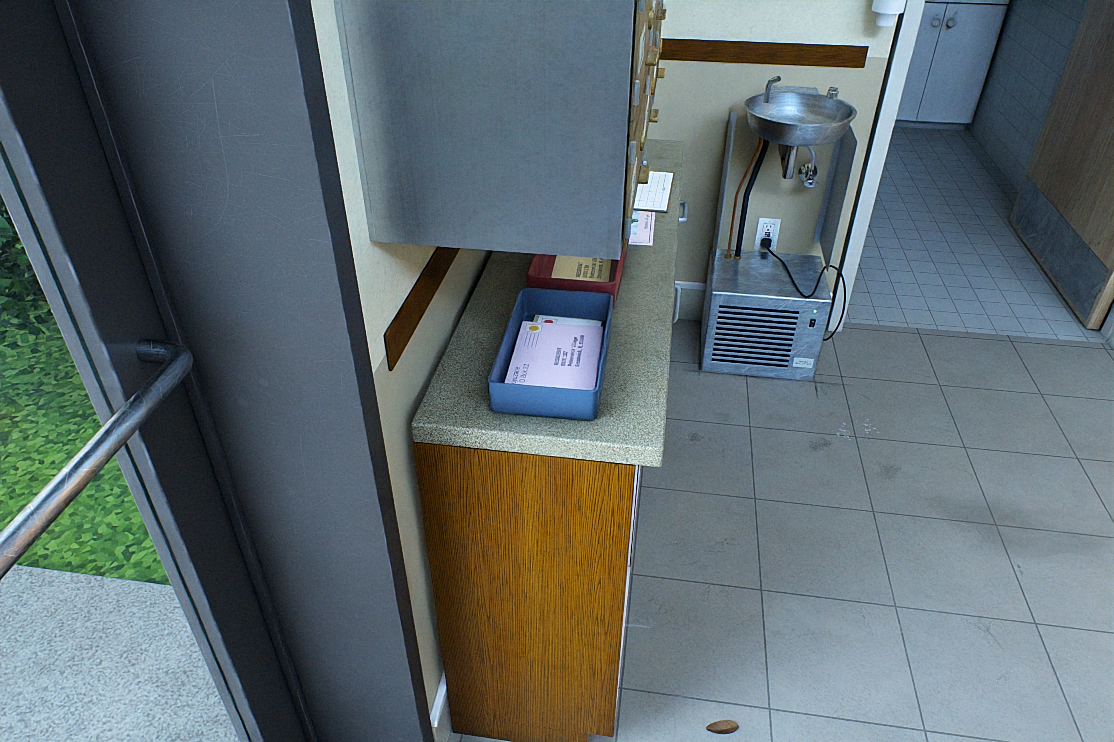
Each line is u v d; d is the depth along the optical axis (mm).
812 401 2449
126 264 821
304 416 956
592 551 1200
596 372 1182
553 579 1252
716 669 1689
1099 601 1835
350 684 1293
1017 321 2831
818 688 1653
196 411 962
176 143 768
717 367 2558
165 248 843
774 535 1999
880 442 2292
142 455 887
